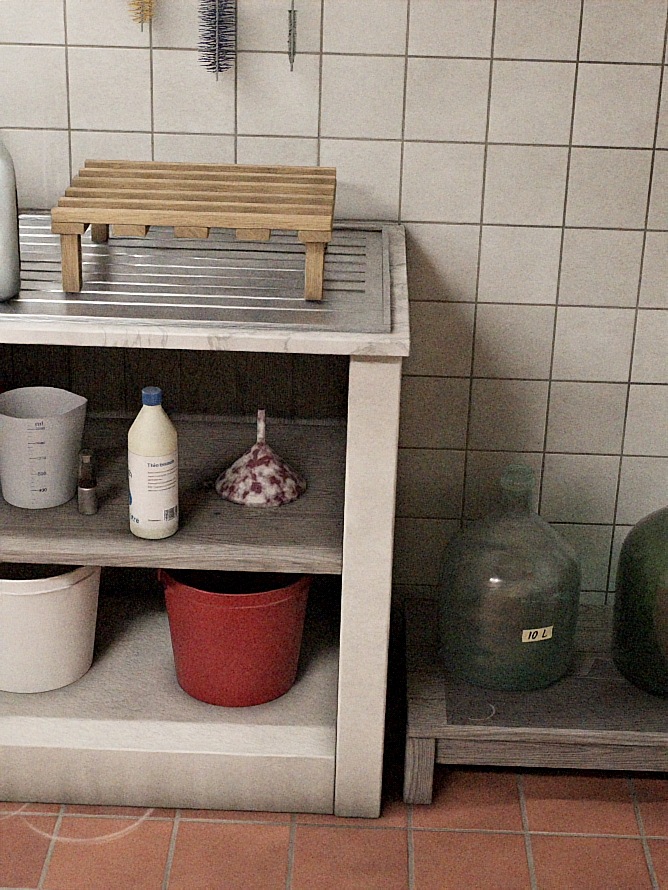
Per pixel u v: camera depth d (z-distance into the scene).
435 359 3.080
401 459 3.165
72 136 2.928
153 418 2.601
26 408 2.823
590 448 3.144
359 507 2.568
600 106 2.880
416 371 3.091
